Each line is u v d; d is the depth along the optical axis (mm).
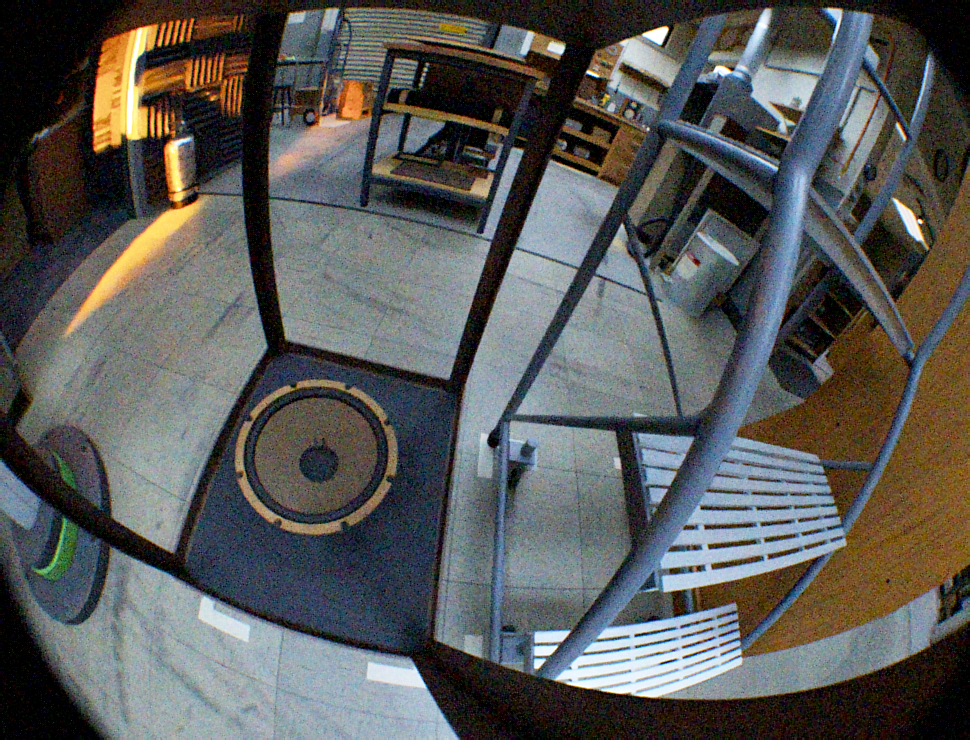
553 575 667
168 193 1004
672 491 200
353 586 423
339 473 467
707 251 1534
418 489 566
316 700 349
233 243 1005
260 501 361
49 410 300
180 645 279
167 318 701
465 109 1150
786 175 133
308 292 969
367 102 2837
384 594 432
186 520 343
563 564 690
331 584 412
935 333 191
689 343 1546
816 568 329
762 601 451
